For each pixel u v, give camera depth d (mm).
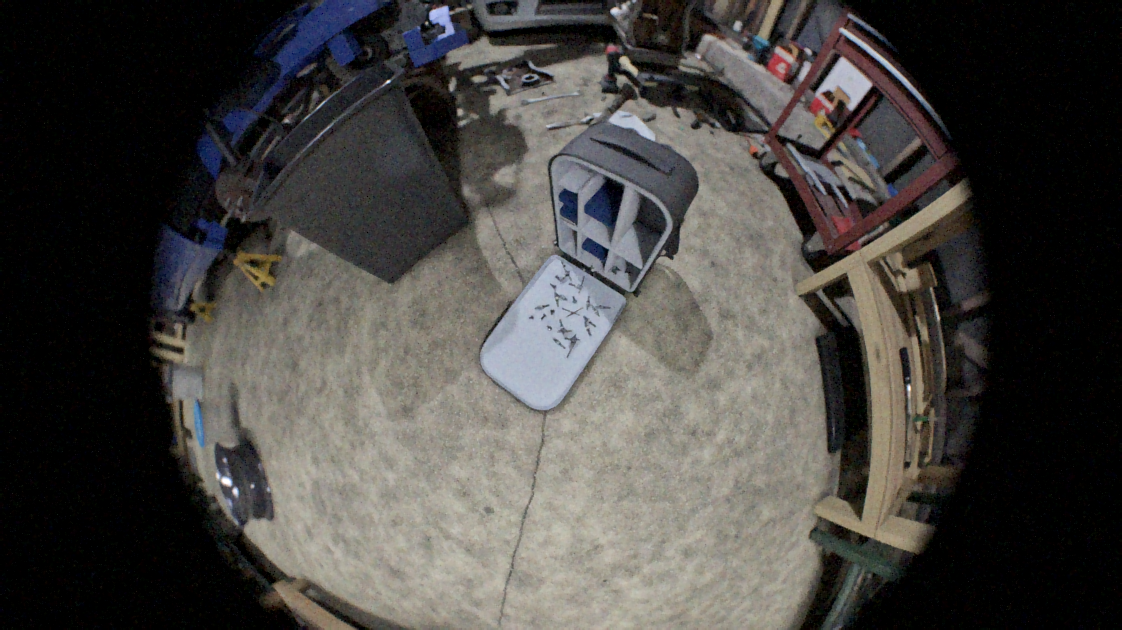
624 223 433
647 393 593
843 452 504
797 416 556
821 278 531
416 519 505
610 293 647
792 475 510
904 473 205
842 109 546
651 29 571
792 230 711
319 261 712
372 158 330
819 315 630
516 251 686
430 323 641
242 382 579
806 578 366
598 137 331
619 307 638
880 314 327
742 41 938
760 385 586
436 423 578
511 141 806
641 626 398
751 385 587
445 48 399
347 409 579
